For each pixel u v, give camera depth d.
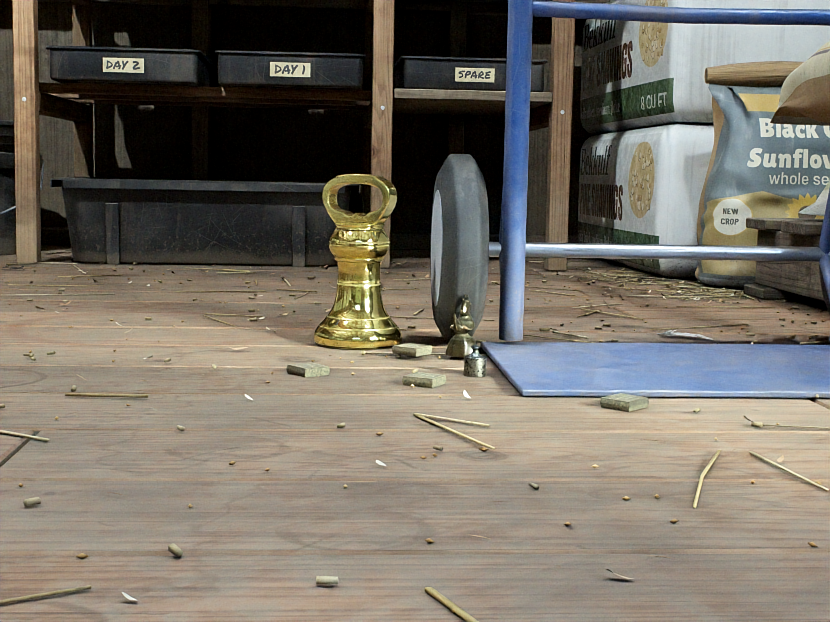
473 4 2.859
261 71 2.283
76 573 0.539
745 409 0.963
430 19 2.943
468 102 2.394
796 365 1.146
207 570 0.547
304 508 0.651
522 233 1.231
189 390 0.999
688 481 0.727
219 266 2.303
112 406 0.924
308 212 2.314
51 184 2.282
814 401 1.013
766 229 1.855
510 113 1.217
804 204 1.977
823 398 1.019
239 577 0.538
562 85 2.316
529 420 0.902
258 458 0.765
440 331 1.300
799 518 0.651
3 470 0.722
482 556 0.575
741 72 2.015
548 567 0.560
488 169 2.994
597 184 2.625
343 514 0.641
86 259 2.305
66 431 0.833
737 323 1.542
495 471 0.744
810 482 0.723
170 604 0.503
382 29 2.280
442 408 0.942
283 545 0.586
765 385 1.036
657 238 2.193
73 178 2.253
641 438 0.847
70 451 0.774
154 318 1.473
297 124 2.947
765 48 2.150
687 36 2.140
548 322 1.513
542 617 0.497
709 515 0.654
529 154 2.997
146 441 0.807
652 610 0.507
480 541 0.599
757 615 0.504
